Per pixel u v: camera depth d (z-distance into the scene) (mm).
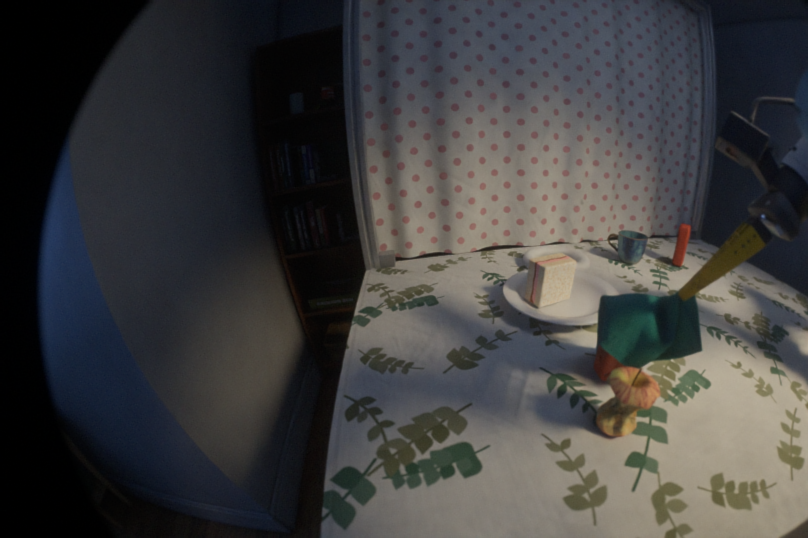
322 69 1048
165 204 448
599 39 611
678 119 785
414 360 425
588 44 618
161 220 438
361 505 224
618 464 256
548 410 334
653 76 681
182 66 371
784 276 1303
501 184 789
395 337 476
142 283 375
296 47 832
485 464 273
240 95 732
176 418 417
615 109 719
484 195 788
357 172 625
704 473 220
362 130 575
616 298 321
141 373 341
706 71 666
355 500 228
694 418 289
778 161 1165
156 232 422
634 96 724
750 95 1185
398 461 274
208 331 629
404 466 269
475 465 272
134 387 346
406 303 577
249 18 606
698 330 265
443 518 218
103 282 251
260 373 896
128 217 319
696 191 931
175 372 456
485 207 806
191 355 533
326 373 1525
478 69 616
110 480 433
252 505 622
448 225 787
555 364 408
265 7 684
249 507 628
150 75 266
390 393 365
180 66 363
